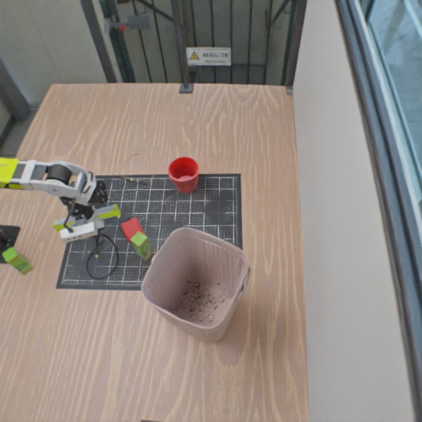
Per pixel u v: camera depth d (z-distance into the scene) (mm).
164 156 1370
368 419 501
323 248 859
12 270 1142
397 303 374
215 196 1261
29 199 1291
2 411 921
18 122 2670
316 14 1035
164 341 1009
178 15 1265
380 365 475
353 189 644
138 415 909
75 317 1054
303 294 1065
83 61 2340
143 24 1882
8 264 1154
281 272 1105
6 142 2563
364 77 532
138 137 1429
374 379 492
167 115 1488
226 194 1263
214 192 1270
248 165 1330
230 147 1380
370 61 553
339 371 662
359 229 601
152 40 2739
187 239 889
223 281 1024
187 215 1225
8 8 2068
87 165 1364
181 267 984
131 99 1552
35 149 1422
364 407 520
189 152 1375
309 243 1038
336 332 702
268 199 1248
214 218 1214
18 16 2113
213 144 1392
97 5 1867
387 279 473
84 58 2319
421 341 329
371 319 521
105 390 944
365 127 504
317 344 858
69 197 880
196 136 1418
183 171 1289
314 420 829
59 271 1133
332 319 739
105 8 1836
